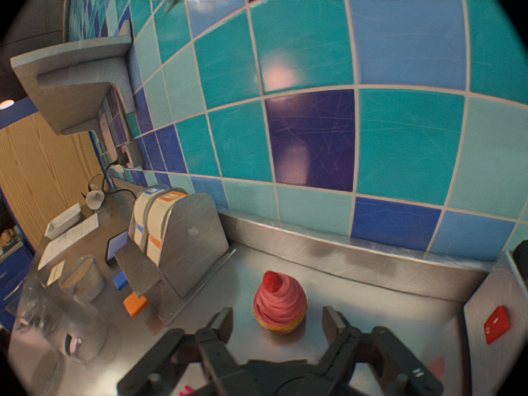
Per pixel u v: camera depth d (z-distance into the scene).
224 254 0.301
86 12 0.360
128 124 0.455
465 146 0.094
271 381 0.055
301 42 0.140
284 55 0.155
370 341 0.075
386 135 0.139
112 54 0.270
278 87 0.177
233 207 0.320
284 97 0.179
